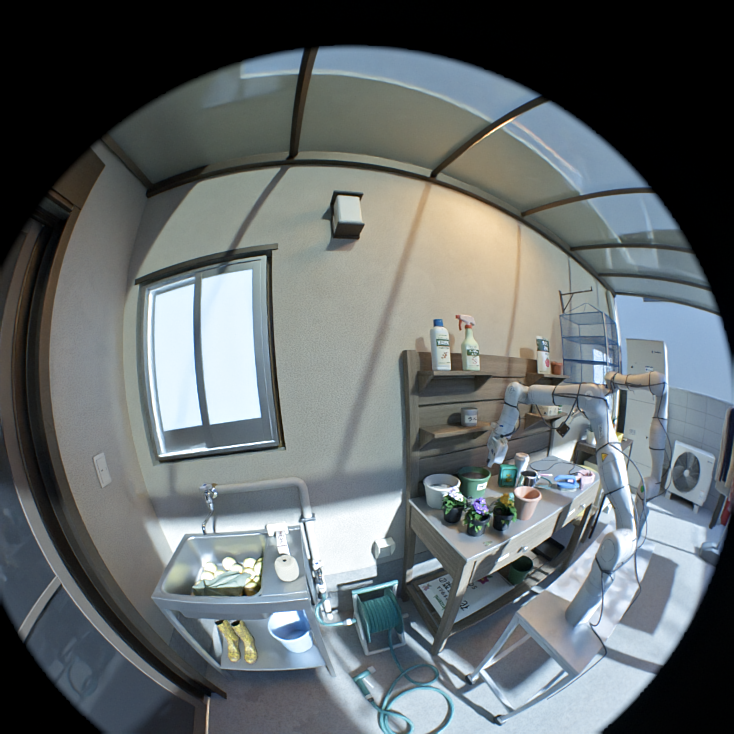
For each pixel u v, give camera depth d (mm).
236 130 411
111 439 633
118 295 582
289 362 903
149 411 797
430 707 550
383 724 491
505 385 1117
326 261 835
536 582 969
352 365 960
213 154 493
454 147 628
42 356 195
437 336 874
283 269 806
